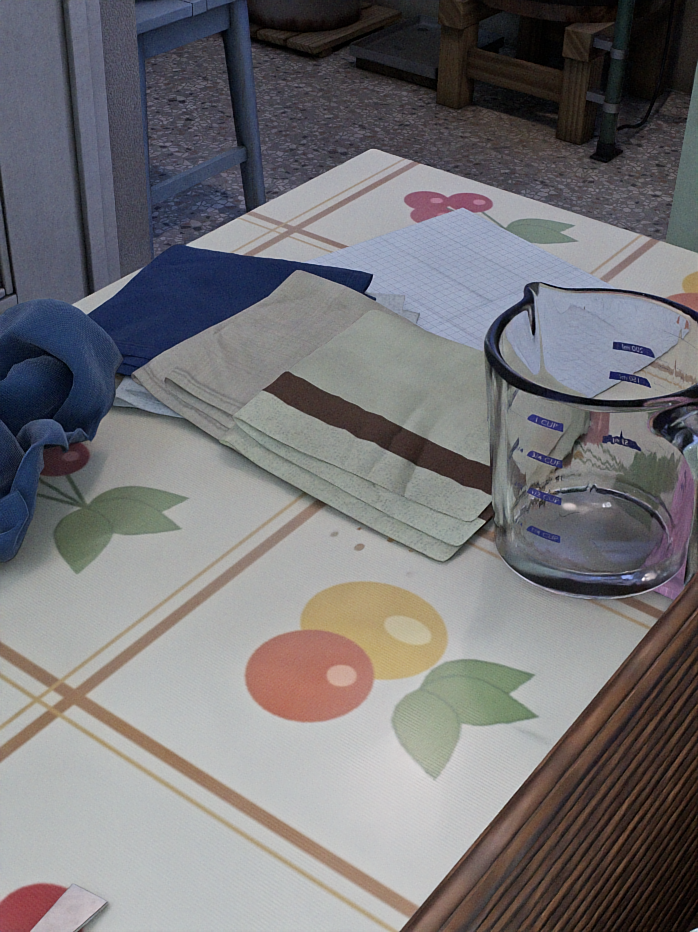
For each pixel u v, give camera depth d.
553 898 0.268
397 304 0.651
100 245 1.919
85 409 0.531
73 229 1.811
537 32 3.062
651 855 0.318
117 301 0.640
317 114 2.843
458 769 0.424
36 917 0.375
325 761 0.426
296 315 0.627
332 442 0.551
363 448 0.550
